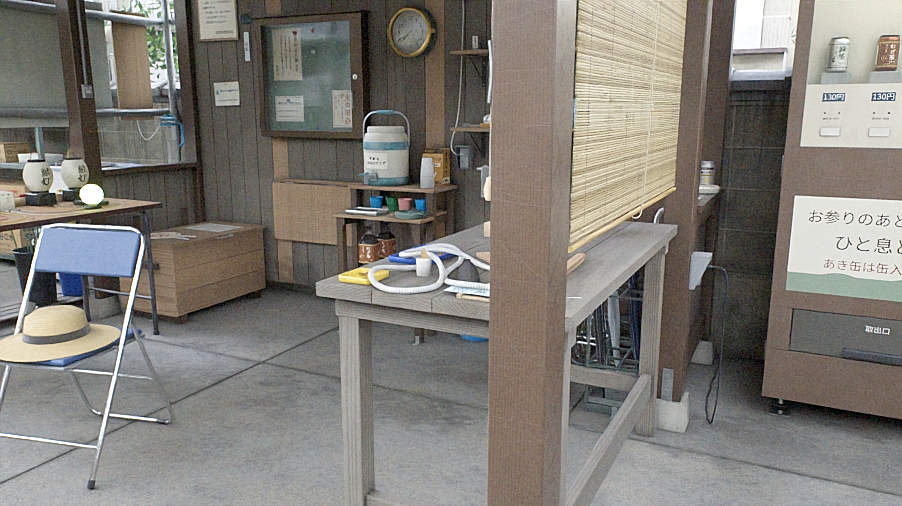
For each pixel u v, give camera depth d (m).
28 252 4.241
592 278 1.775
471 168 3.843
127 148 5.245
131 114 4.564
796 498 2.260
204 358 3.495
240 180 4.626
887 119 2.459
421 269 1.789
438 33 3.811
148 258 3.770
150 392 3.082
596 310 2.815
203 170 4.756
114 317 4.174
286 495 2.266
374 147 3.789
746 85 3.249
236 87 4.501
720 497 2.261
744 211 3.412
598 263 1.945
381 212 3.733
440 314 1.645
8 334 3.871
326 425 2.760
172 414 2.725
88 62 3.959
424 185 3.732
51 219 3.220
